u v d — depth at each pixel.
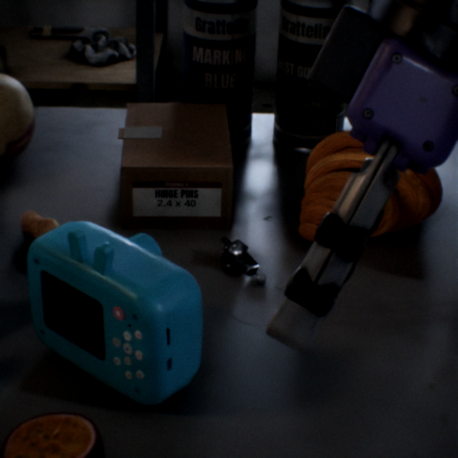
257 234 0.808
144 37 2.263
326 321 0.710
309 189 0.812
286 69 0.905
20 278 0.743
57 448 0.534
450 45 0.374
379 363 0.671
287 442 0.602
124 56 2.517
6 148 0.864
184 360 0.609
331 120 0.923
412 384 0.652
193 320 0.602
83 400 0.628
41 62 2.472
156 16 2.652
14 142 0.867
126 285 0.587
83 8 2.932
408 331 0.702
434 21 0.375
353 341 0.691
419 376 0.659
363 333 0.699
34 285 0.643
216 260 0.774
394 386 0.650
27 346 0.673
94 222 0.816
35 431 0.550
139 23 2.246
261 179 0.888
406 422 0.620
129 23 2.955
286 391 0.643
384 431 0.612
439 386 0.651
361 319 0.713
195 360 0.623
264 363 0.668
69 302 0.624
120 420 0.614
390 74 0.384
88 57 2.465
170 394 0.615
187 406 0.628
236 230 0.813
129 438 0.600
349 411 0.628
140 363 0.599
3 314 0.703
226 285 0.745
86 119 0.983
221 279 0.752
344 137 0.817
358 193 0.398
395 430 0.613
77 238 0.600
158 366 0.594
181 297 0.593
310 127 0.921
